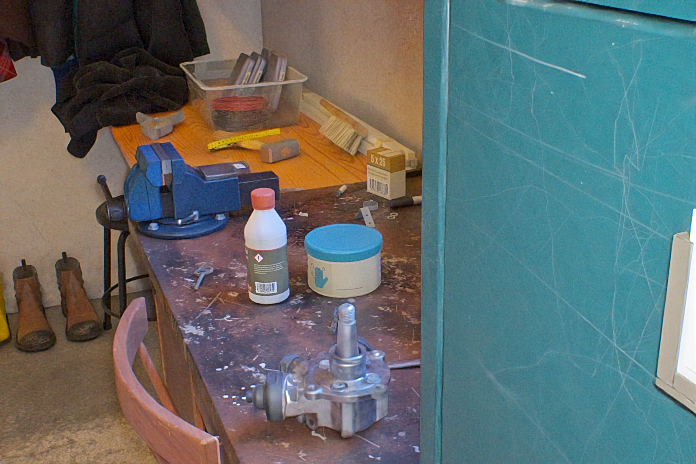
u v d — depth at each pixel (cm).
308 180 188.9
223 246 148.4
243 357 113.1
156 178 148.6
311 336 118.0
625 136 24.9
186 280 135.8
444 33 34.4
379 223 156.9
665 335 23.9
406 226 155.3
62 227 293.5
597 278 27.2
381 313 123.9
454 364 38.1
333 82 237.6
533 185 29.8
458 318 37.0
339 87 233.8
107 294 274.0
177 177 149.9
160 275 137.8
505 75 30.4
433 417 41.2
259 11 293.4
